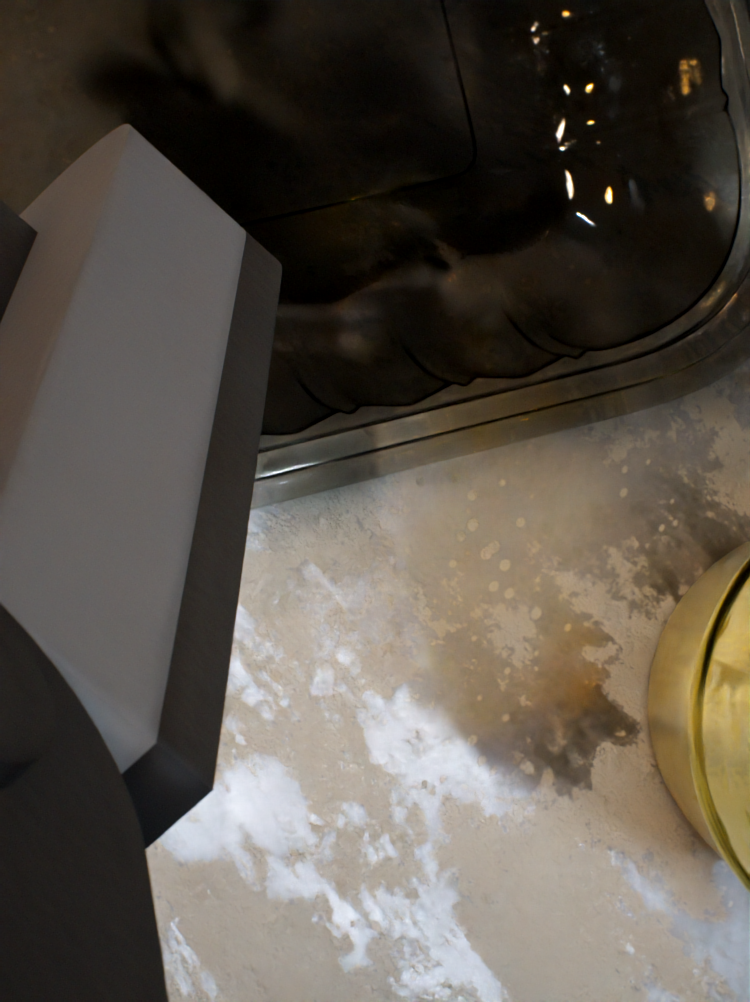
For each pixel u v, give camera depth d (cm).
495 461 47.1
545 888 47.3
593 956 47.6
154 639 5.6
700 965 48.3
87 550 5.6
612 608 47.7
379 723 46.5
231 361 7.2
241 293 7.8
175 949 45.3
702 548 48.3
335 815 46.1
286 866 45.8
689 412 48.2
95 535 5.7
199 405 6.8
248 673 45.8
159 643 5.6
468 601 47.0
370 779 46.4
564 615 47.5
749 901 48.6
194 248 7.7
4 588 5.2
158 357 6.8
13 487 5.6
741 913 48.6
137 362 6.7
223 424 6.8
